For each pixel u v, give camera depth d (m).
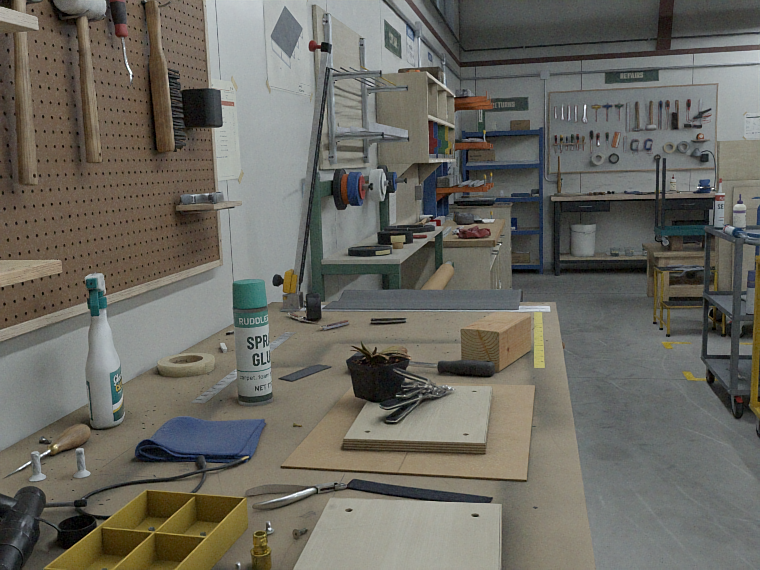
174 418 1.326
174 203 1.852
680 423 3.898
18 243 1.288
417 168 5.765
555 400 1.430
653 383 4.592
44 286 1.356
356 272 2.953
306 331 2.099
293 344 1.951
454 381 1.575
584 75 9.007
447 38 7.976
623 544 2.707
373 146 4.263
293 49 2.844
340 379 1.619
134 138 1.663
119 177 1.603
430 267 4.408
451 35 8.363
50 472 1.168
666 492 3.110
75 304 1.448
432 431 1.224
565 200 8.685
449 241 4.353
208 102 1.861
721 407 4.120
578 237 8.901
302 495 1.039
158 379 1.667
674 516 2.902
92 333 1.356
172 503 0.985
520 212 9.396
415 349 1.855
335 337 2.014
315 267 2.982
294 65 2.855
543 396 1.456
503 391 1.483
